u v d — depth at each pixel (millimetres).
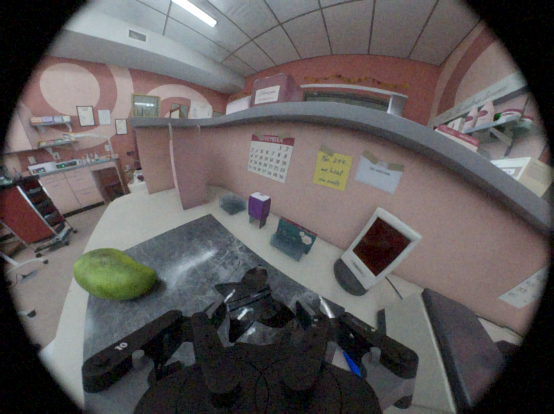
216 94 1988
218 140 369
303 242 207
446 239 82
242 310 71
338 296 138
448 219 77
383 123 97
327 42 598
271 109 189
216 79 1432
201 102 1835
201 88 1607
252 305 77
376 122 103
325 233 260
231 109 2297
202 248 178
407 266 145
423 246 118
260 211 239
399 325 54
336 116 133
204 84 1541
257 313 72
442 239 88
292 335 87
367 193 177
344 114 125
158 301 76
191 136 336
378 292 135
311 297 136
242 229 254
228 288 88
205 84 1549
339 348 69
